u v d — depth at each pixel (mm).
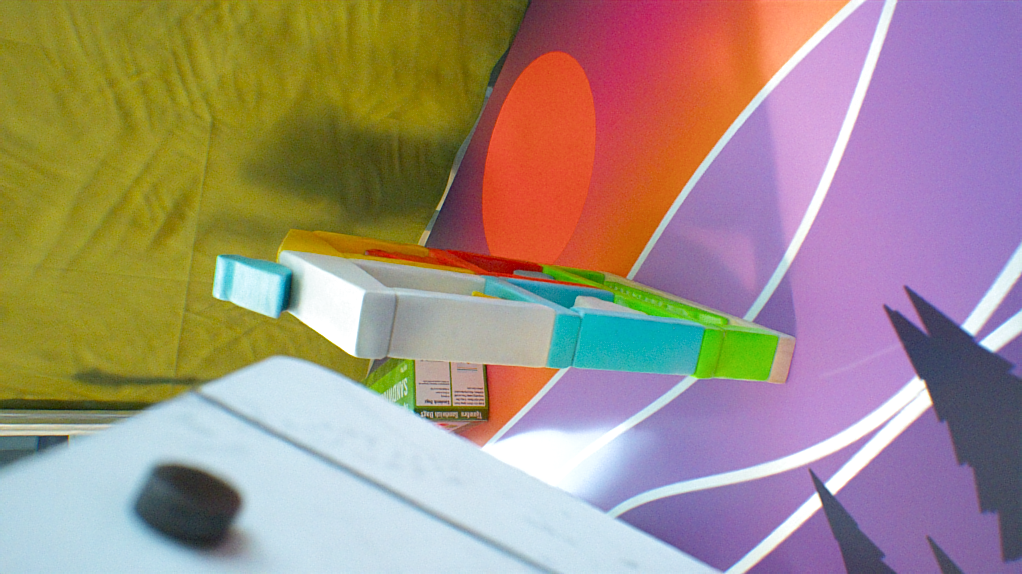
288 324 748
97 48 484
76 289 636
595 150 434
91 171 553
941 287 235
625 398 383
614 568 54
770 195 305
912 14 254
